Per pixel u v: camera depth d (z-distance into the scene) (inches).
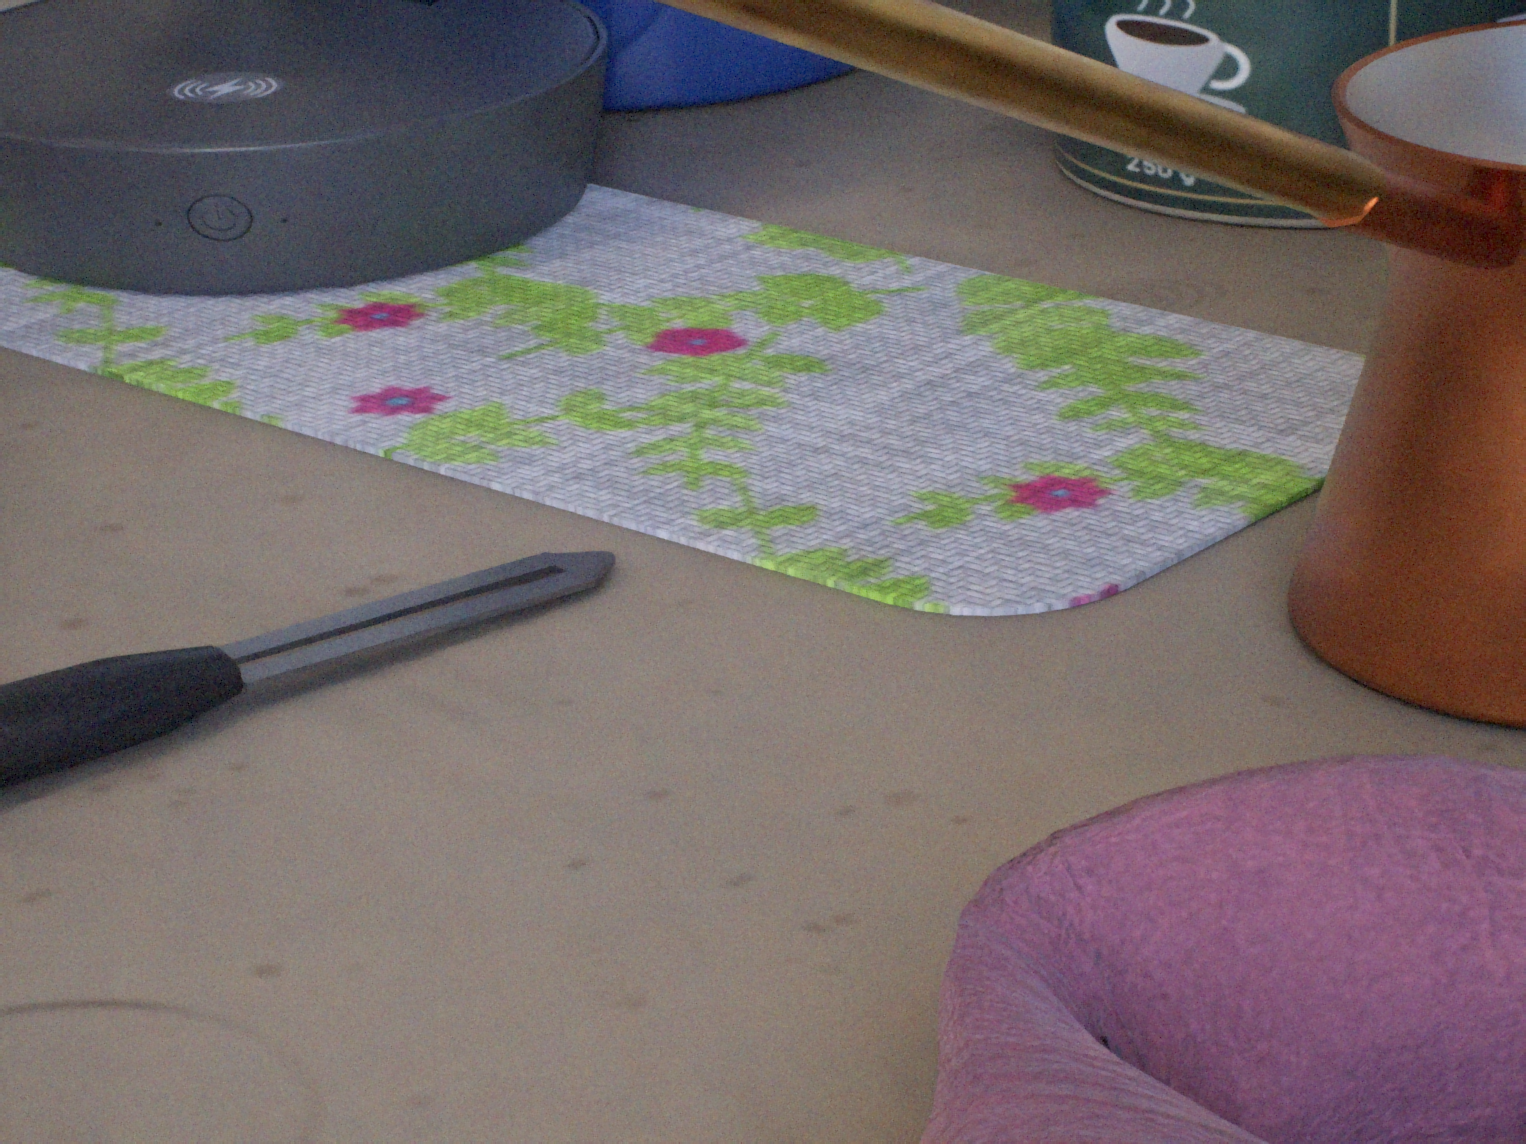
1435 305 19.88
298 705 21.15
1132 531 22.85
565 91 27.64
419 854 19.47
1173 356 25.56
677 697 21.07
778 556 22.69
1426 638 20.36
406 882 19.19
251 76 28.02
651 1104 17.17
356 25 29.16
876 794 19.90
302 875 19.30
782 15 14.28
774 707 20.91
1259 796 15.67
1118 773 20.03
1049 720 20.64
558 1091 17.30
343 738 20.74
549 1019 17.89
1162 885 15.57
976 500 23.38
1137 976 15.52
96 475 24.42
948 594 22.09
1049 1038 14.40
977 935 15.32
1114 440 24.21
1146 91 16.25
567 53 28.25
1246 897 15.43
